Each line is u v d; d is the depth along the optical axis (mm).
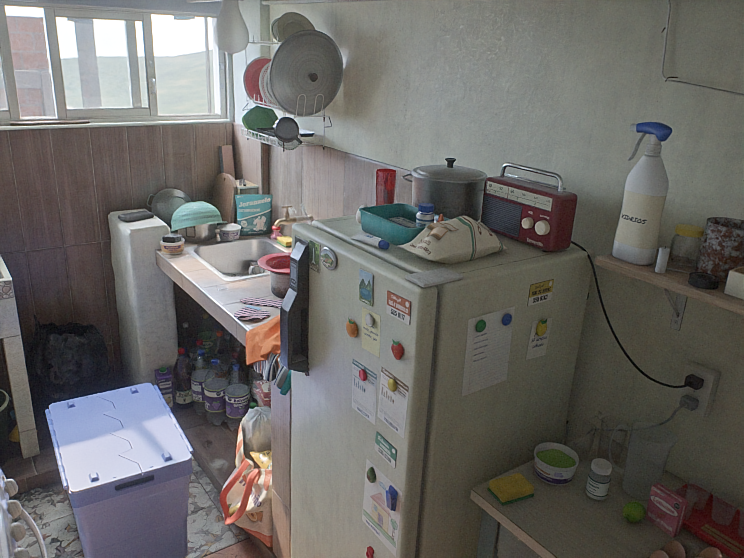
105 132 3067
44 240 3060
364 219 1703
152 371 3183
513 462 1741
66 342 2938
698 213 1491
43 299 3140
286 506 2197
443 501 1613
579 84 1697
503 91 1918
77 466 2194
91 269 3228
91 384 3037
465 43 2013
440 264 1496
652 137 1390
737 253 1346
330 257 1617
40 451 2875
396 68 2306
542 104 1807
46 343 2917
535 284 1552
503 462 1713
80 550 2433
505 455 1708
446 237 1473
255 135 2860
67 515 2606
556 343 1683
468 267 1485
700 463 1591
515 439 1712
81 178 3069
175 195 3254
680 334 1579
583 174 1732
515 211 1664
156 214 3252
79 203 3099
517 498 1527
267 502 2369
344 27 2529
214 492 2772
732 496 1537
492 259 1548
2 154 2851
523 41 1825
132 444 2324
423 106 2219
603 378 1792
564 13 1698
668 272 1418
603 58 1626
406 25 2223
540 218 1602
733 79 1383
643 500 1552
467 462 1620
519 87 1865
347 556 1831
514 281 1505
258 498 2375
